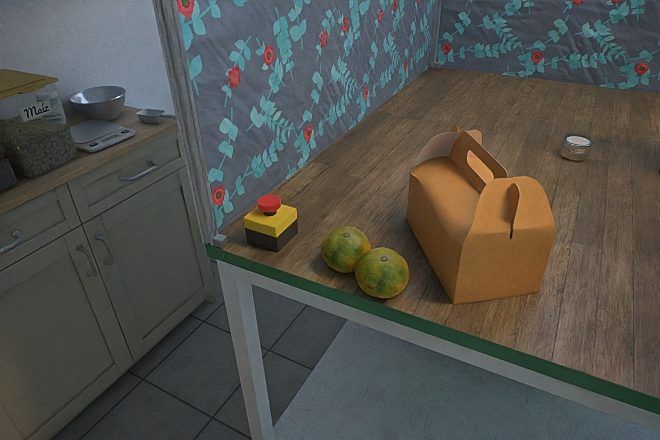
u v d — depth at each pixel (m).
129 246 1.521
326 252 0.739
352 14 1.117
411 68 1.592
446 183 0.756
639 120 1.289
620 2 1.407
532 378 0.643
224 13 0.735
